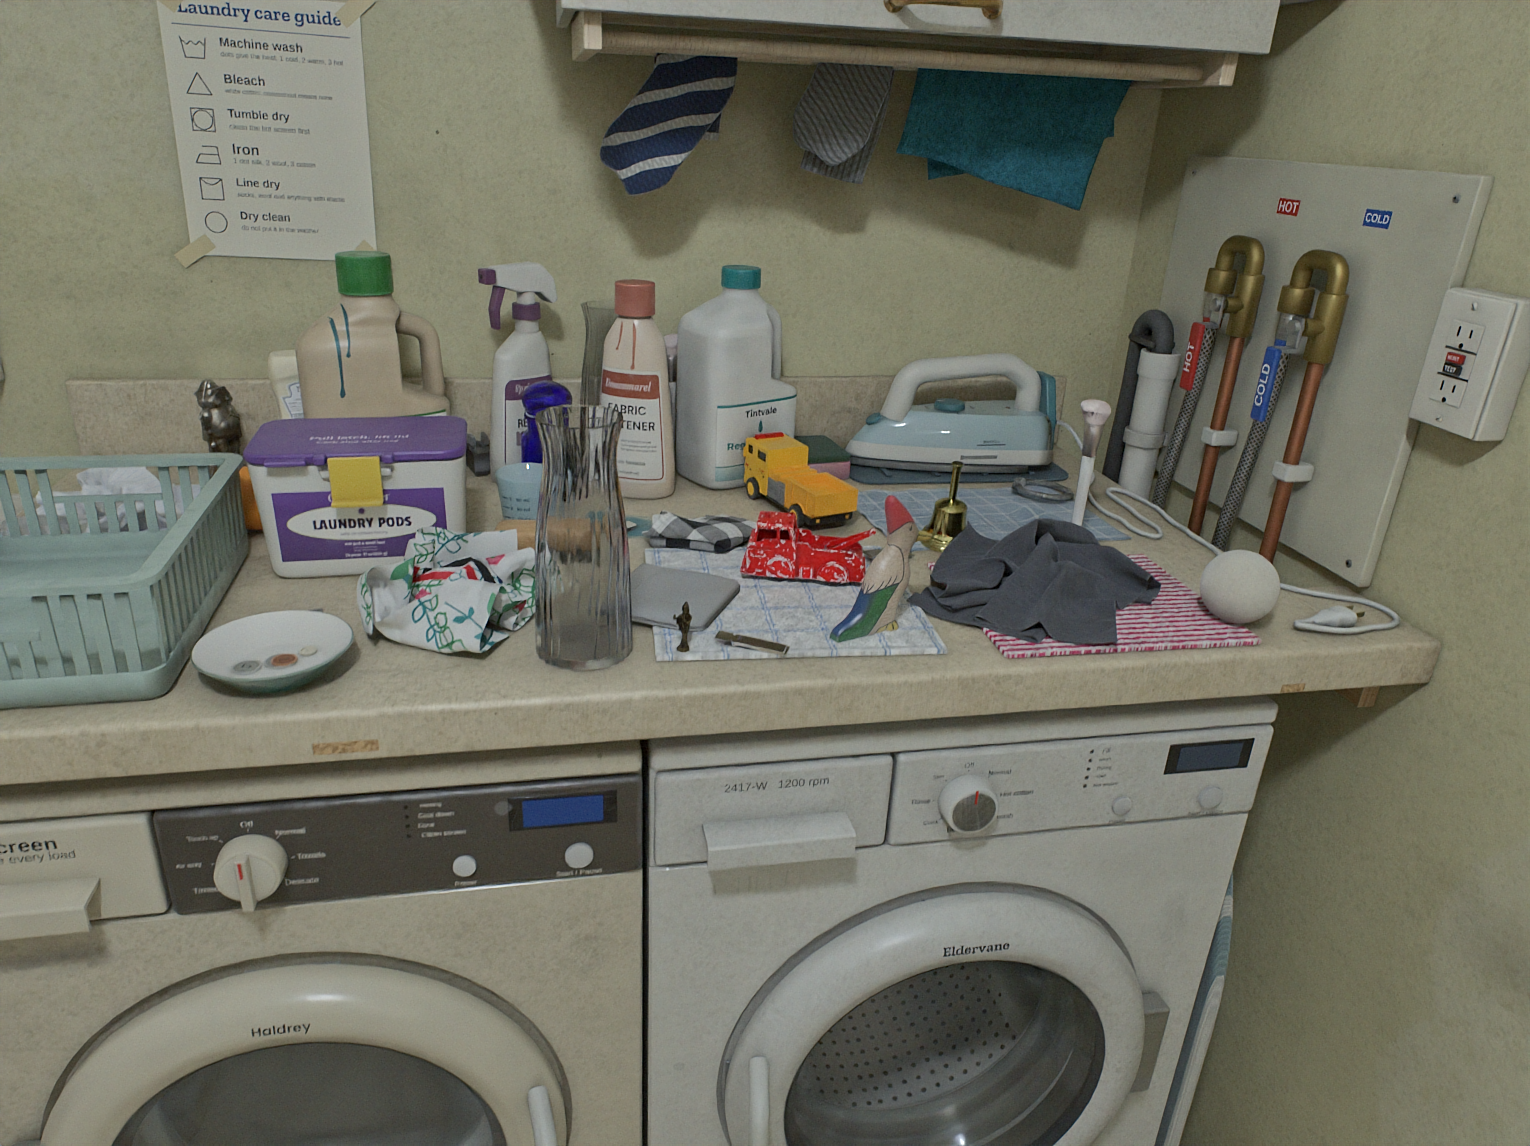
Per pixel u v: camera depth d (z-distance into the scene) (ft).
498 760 2.779
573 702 2.653
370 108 3.896
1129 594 3.281
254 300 4.080
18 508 4.115
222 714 2.506
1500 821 2.995
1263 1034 4.045
